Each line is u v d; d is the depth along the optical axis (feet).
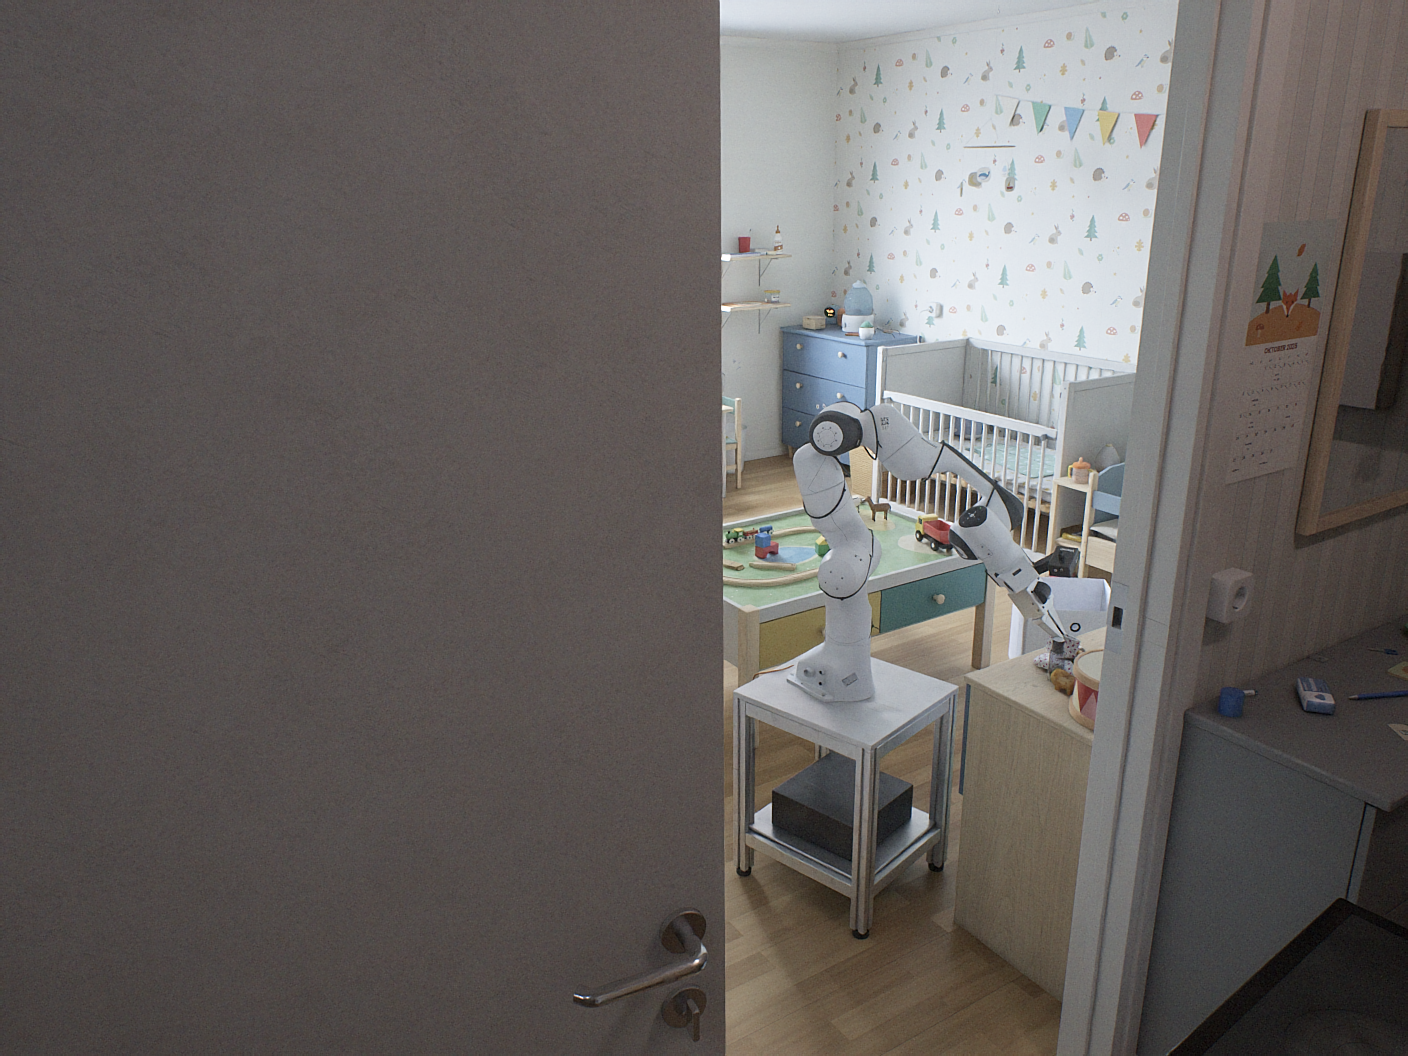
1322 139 5.540
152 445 2.514
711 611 3.298
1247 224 5.313
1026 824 7.784
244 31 2.359
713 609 3.299
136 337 2.437
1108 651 6.319
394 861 3.082
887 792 8.980
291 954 3.028
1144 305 5.714
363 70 2.479
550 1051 3.514
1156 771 6.266
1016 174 18.097
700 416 3.095
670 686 3.312
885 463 8.000
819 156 21.622
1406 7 5.644
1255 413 5.847
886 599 11.805
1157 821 6.352
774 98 20.710
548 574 3.033
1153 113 15.818
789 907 8.852
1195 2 5.191
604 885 3.418
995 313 19.018
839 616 8.394
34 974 2.742
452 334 2.733
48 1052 2.814
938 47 19.033
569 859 3.334
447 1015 3.306
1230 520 6.005
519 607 3.024
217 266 2.466
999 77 18.037
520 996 3.402
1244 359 5.657
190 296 2.460
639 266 2.891
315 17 2.409
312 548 2.736
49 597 2.512
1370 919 4.950
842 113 21.414
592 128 2.736
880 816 8.768
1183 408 5.629
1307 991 4.521
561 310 2.835
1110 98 16.365
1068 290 17.631
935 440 18.877
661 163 2.837
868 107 20.770
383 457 2.747
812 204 21.832
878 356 18.497
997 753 7.905
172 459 2.540
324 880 3.007
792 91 20.888
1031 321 18.381
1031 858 7.802
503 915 3.290
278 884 2.953
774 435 22.838
